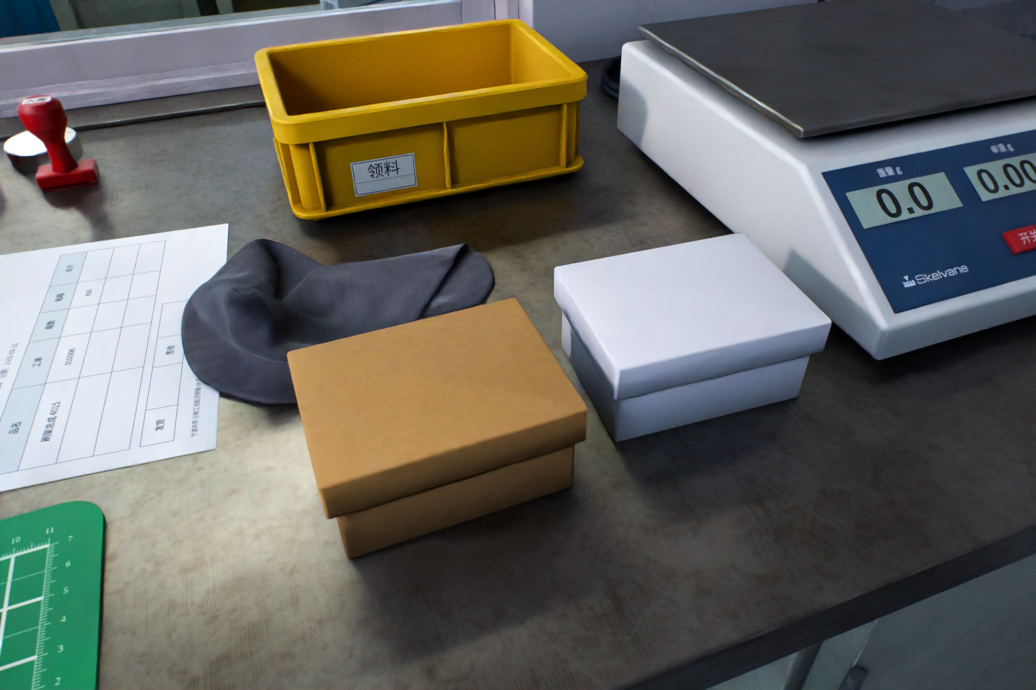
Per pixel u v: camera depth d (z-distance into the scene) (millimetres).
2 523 314
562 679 265
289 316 387
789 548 306
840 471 337
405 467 278
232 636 278
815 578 295
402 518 300
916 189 404
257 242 457
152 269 463
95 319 424
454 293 438
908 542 308
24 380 385
